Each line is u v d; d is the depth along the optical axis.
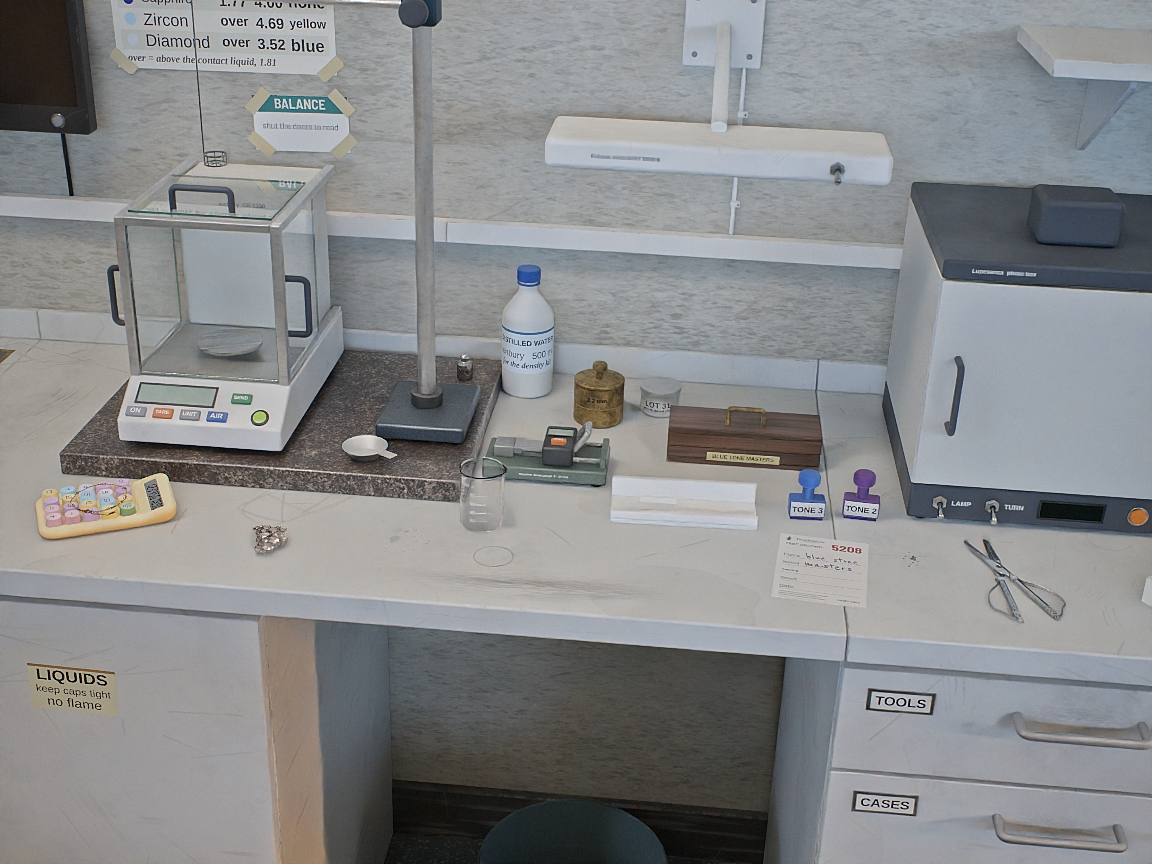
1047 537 1.685
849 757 1.571
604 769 2.380
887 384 1.941
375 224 1.991
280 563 1.580
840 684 1.543
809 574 1.592
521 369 1.967
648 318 2.036
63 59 1.868
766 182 1.937
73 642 1.603
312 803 1.865
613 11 1.861
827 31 1.847
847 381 2.031
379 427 1.781
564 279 2.023
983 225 1.685
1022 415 1.634
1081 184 1.899
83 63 1.874
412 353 2.075
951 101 1.869
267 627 1.598
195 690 1.615
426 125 1.678
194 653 1.593
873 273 1.977
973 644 1.481
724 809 2.387
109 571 1.555
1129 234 1.671
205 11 1.908
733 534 1.668
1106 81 1.754
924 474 1.677
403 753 2.405
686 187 1.950
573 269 2.015
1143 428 1.627
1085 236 1.615
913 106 1.877
